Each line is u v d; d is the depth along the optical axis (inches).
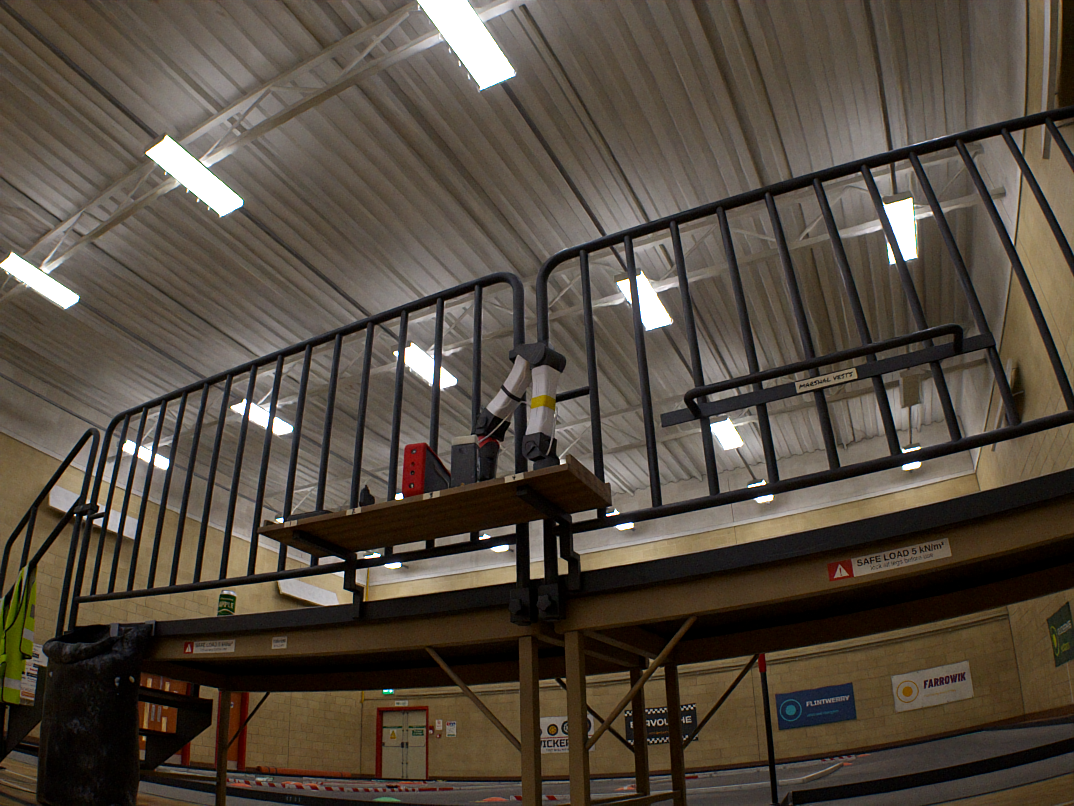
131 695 91.41
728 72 318.51
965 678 545.39
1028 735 226.26
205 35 283.25
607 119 343.22
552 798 241.63
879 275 452.62
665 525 738.23
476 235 414.63
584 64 315.14
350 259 431.20
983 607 85.91
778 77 319.99
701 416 75.43
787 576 67.13
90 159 340.38
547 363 78.16
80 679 87.84
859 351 65.65
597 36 301.60
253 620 93.29
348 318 481.53
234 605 100.71
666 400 580.00
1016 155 70.75
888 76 312.90
